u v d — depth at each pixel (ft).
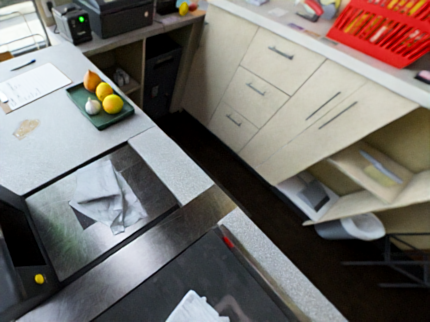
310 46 2.396
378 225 3.347
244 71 3.386
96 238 1.252
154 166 1.515
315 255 3.847
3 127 1.730
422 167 2.797
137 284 1.119
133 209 1.340
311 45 2.383
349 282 3.599
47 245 1.228
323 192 4.105
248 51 3.135
